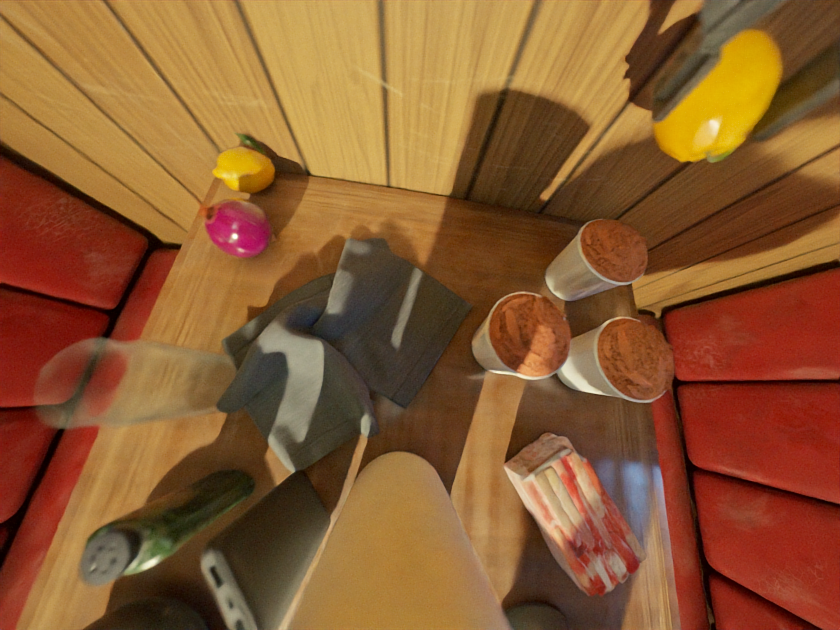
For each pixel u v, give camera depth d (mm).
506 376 328
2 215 386
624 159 310
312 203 374
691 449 595
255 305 321
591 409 327
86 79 279
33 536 441
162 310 306
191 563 238
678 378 654
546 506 242
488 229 394
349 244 341
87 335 510
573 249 305
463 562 116
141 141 358
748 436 501
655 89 153
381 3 202
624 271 274
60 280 461
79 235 481
